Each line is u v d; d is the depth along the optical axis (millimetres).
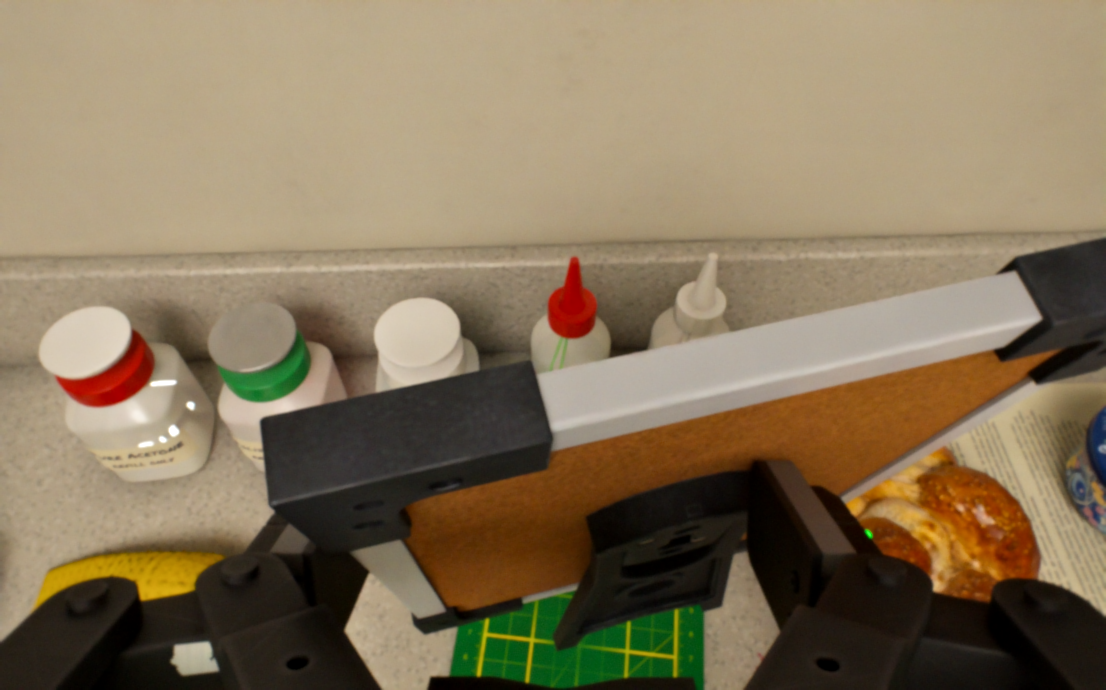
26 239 442
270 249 456
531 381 99
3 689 87
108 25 337
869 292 483
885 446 176
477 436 96
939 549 388
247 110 376
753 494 150
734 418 120
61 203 421
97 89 363
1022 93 385
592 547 177
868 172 424
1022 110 393
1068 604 100
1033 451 480
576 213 441
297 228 443
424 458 95
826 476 194
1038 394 504
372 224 443
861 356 105
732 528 177
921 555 369
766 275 466
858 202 443
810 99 383
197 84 363
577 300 377
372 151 399
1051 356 136
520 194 428
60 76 357
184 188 415
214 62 354
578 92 375
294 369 405
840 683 79
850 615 98
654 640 412
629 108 383
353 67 359
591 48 355
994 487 393
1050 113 396
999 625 100
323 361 437
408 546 145
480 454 95
